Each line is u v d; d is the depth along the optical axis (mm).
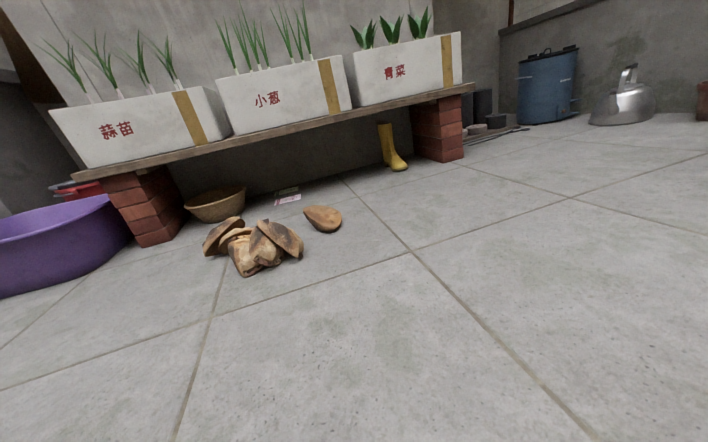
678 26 1258
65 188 1288
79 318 745
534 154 1208
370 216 965
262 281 730
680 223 614
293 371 464
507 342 436
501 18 2046
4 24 1374
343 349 485
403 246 749
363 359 459
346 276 678
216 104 1146
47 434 459
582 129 1400
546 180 944
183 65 1214
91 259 1000
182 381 491
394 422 365
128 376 528
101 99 1185
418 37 1185
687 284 473
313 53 1330
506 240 680
